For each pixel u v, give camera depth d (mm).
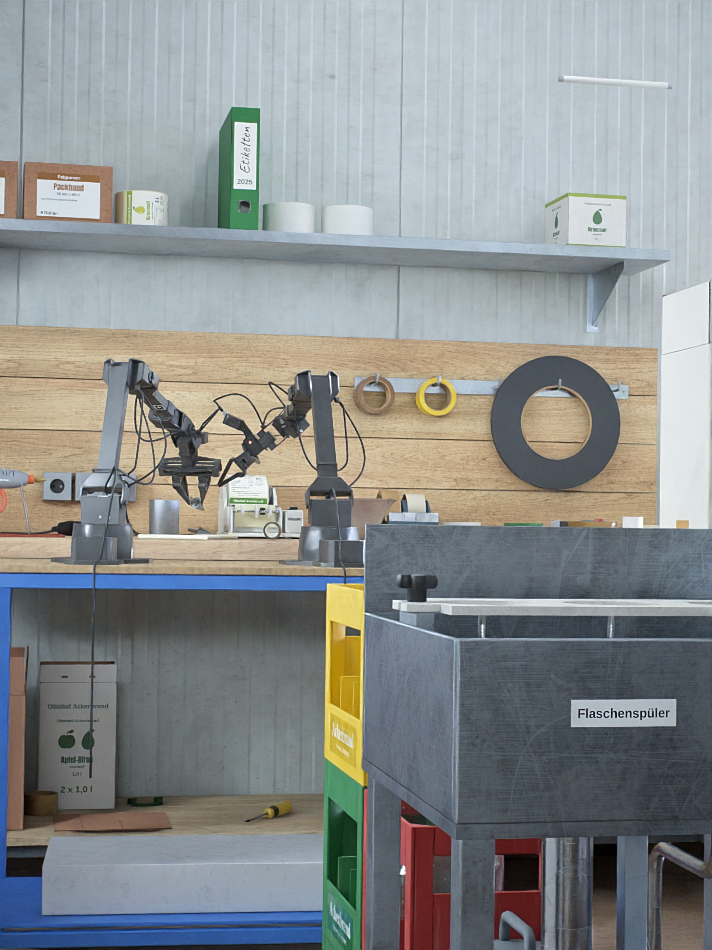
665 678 1384
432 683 1432
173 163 4640
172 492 4590
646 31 4915
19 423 4515
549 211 4730
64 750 4321
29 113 4568
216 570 3361
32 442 4520
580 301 4860
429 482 4729
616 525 4582
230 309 4664
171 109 4642
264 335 4647
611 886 4429
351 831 2722
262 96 4694
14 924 3312
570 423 4811
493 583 1751
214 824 4141
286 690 4673
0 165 4322
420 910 2116
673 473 2615
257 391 4640
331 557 3440
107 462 3581
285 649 4675
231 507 4362
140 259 4618
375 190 4748
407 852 2132
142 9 4634
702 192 4937
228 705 4641
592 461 4780
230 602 4648
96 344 4558
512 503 4774
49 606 4554
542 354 4800
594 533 1773
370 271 4742
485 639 1356
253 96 4687
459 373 4752
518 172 4830
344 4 4744
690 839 4272
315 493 3629
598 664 1373
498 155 4821
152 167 4629
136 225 4316
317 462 3663
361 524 4190
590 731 1370
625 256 4568
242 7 4688
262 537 4631
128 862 3428
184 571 3353
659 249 4588
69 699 4326
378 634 1654
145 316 4617
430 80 4787
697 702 1388
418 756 1478
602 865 4698
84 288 4589
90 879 3397
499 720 1356
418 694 1482
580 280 4861
